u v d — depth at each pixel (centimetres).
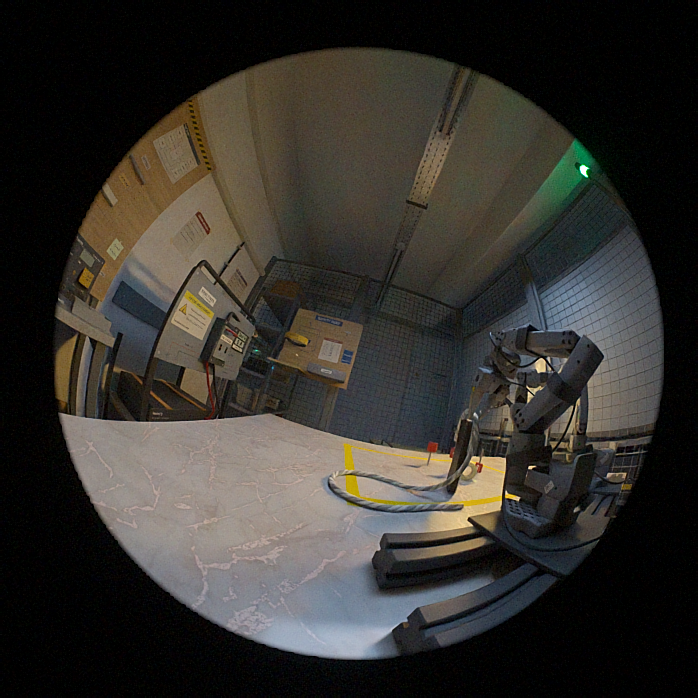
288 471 25.2
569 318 51.8
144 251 38.1
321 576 6.3
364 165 123.6
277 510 13.8
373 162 118.3
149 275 48.2
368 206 177.0
